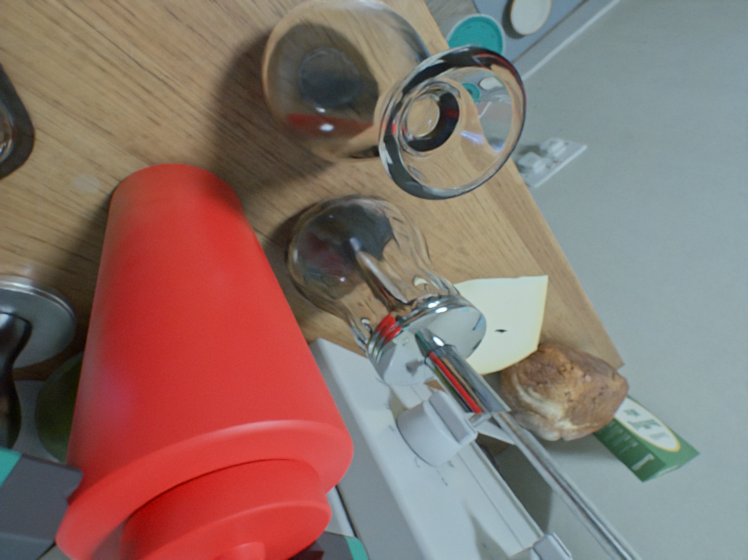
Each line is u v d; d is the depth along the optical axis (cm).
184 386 7.4
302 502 7.1
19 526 5.3
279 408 7.5
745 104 75.0
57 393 18.1
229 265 11.5
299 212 22.2
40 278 18.8
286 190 21.0
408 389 32.1
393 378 16.6
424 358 16.1
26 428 19.7
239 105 17.6
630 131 85.8
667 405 57.0
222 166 18.9
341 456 8.8
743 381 53.9
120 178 17.5
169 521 6.4
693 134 77.4
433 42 19.3
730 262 62.3
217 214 14.4
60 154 16.1
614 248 73.7
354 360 28.3
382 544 17.5
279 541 7.7
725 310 59.3
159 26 14.8
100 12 14.0
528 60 116.9
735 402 53.2
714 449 51.9
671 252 67.9
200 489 6.7
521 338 36.8
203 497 6.6
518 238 31.5
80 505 6.4
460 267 30.9
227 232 13.5
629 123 87.0
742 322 57.4
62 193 17.0
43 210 17.1
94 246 18.9
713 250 64.6
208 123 17.5
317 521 7.9
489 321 34.4
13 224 17.0
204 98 16.9
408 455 22.2
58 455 17.9
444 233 27.8
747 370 54.3
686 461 49.4
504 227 30.0
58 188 16.8
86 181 17.1
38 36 13.7
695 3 95.6
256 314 9.9
